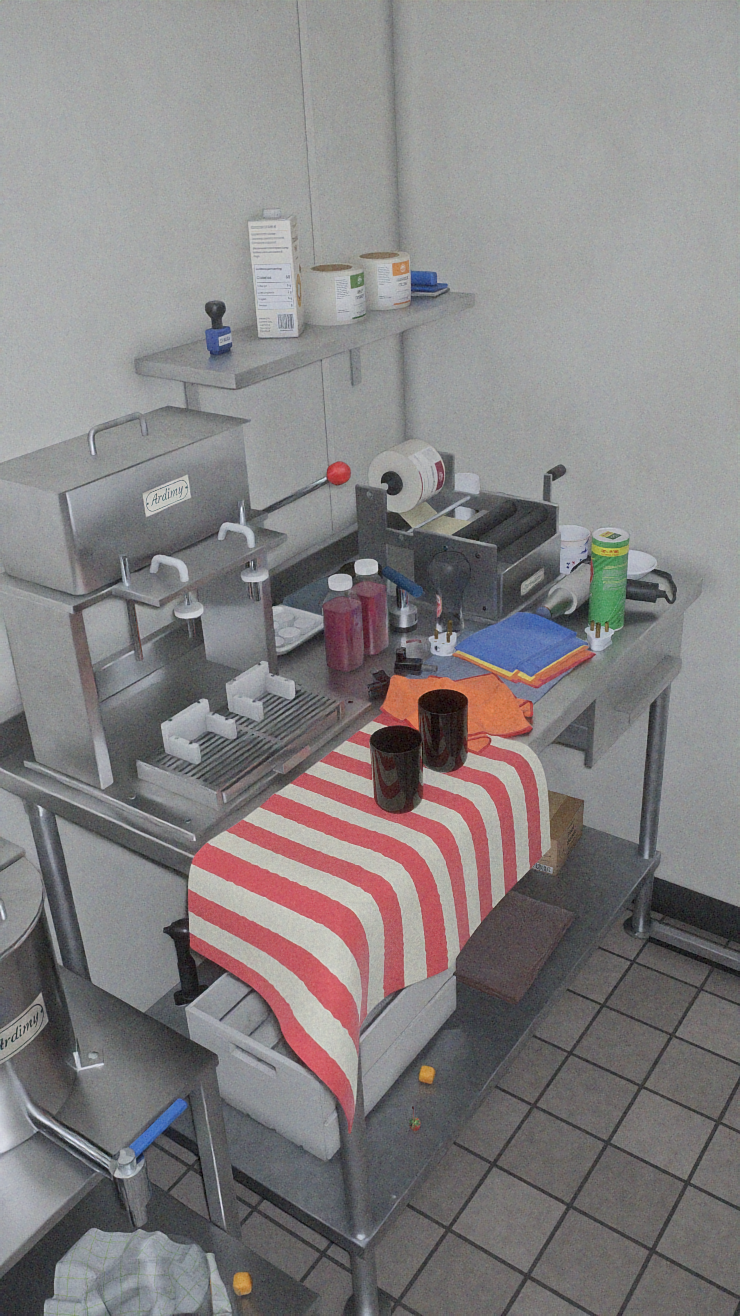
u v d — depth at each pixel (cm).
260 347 188.1
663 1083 225.7
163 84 175.5
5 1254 131.3
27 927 135.8
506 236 221.8
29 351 167.0
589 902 241.7
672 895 265.7
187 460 161.3
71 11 159.1
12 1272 166.0
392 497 220.8
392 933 146.9
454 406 245.0
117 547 154.2
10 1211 136.2
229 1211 170.1
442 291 224.3
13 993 135.9
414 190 229.2
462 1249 195.9
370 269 209.3
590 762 199.1
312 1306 159.8
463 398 242.9
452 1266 193.2
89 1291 160.6
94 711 158.4
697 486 220.3
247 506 174.6
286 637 204.3
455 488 238.1
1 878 144.3
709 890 259.3
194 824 155.5
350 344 194.7
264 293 190.6
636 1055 232.3
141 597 150.5
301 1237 199.0
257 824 156.3
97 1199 176.2
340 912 139.2
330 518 239.3
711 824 251.4
